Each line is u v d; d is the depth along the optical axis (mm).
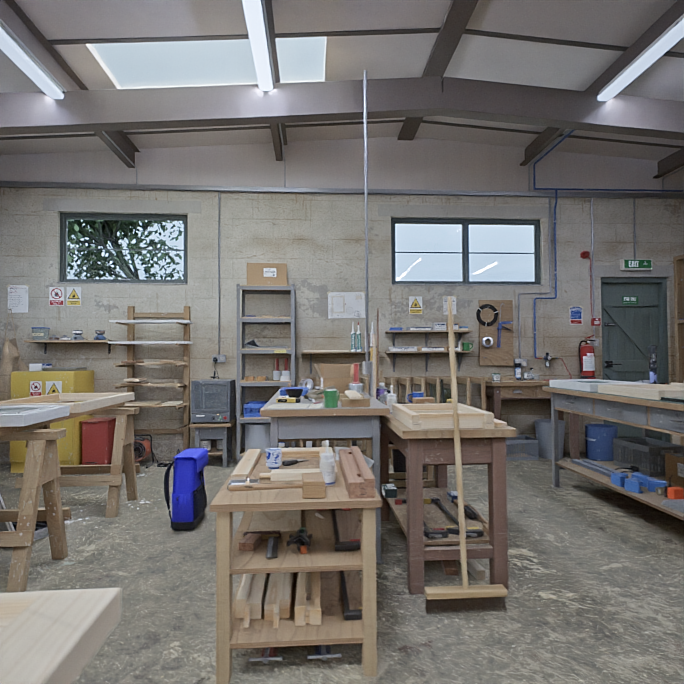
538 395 5186
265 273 5063
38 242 5254
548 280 5636
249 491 1816
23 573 2327
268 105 3893
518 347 5590
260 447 5027
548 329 5621
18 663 531
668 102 4128
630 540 2931
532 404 5583
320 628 1766
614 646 1869
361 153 5525
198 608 2162
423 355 5511
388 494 3077
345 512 2287
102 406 3274
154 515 3437
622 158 5738
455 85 4004
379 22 3619
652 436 5789
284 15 3465
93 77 4010
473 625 2013
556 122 4098
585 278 5668
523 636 1935
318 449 2465
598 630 1977
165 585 2382
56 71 3717
